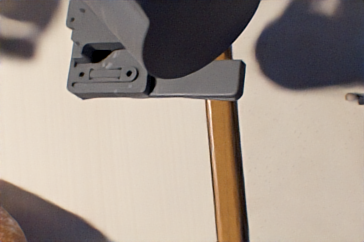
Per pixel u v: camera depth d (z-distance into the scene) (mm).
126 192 591
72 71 365
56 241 591
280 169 604
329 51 604
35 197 592
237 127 611
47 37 593
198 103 592
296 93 604
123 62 356
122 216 591
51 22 593
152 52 223
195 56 243
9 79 593
